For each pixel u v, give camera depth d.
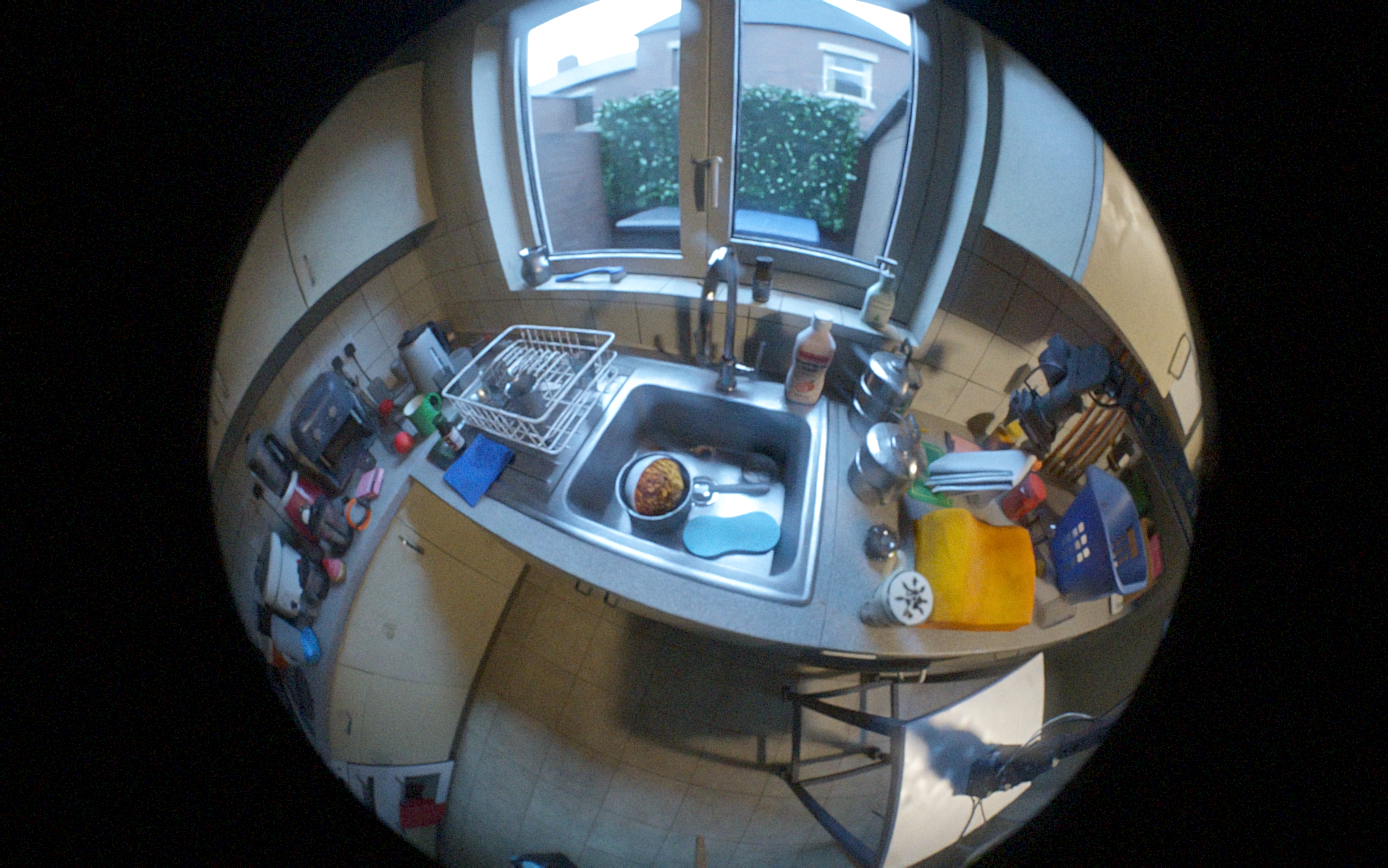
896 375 0.521
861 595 0.422
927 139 0.300
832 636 0.383
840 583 0.438
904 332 0.623
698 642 1.109
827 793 0.602
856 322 0.629
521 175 0.575
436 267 0.760
